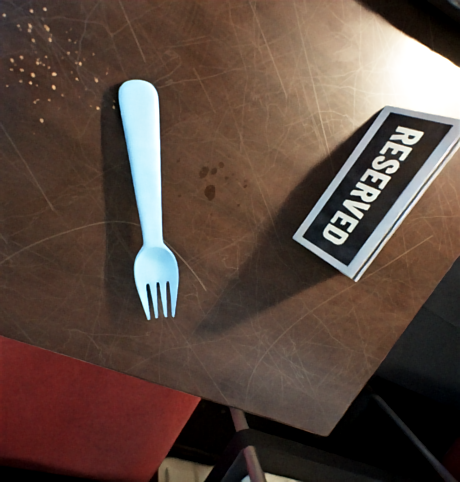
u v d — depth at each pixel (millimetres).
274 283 260
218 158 220
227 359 272
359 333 297
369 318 295
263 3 198
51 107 189
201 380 273
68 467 609
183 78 200
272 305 266
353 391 319
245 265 249
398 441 1187
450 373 1476
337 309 283
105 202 212
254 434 584
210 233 235
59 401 559
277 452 574
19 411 547
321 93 222
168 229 227
